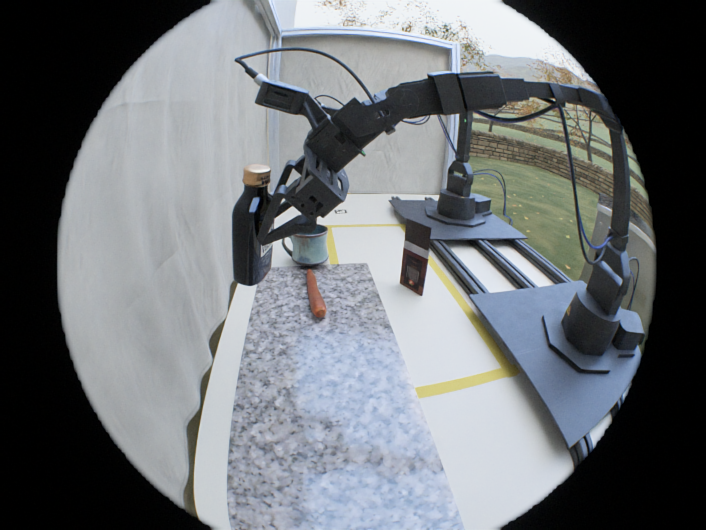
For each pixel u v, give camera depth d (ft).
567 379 1.103
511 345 1.379
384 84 3.662
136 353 0.732
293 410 1.172
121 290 0.686
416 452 0.990
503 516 0.591
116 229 0.642
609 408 0.801
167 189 0.973
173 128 1.009
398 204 3.515
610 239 1.064
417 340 1.616
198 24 0.800
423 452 0.988
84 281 0.462
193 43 0.876
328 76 3.485
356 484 0.862
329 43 3.232
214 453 0.907
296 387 1.293
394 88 0.808
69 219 0.363
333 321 1.748
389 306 1.903
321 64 3.384
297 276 2.197
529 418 1.067
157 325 0.868
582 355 1.194
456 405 1.202
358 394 1.274
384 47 3.373
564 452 0.804
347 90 3.640
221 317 1.675
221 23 1.153
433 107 0.830
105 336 0.541
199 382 1.227
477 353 1.506
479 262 2.490
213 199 1.658
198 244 1.394
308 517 0.708
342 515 0.729
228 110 1.845
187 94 1.029
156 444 0.632
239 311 1.791
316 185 0.798
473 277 2.052
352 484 0.861
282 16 4.262
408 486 0.846
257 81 0.776
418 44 3.366
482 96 0.733
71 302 0.371
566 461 0.739
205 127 1.379
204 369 1.301
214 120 1.549
